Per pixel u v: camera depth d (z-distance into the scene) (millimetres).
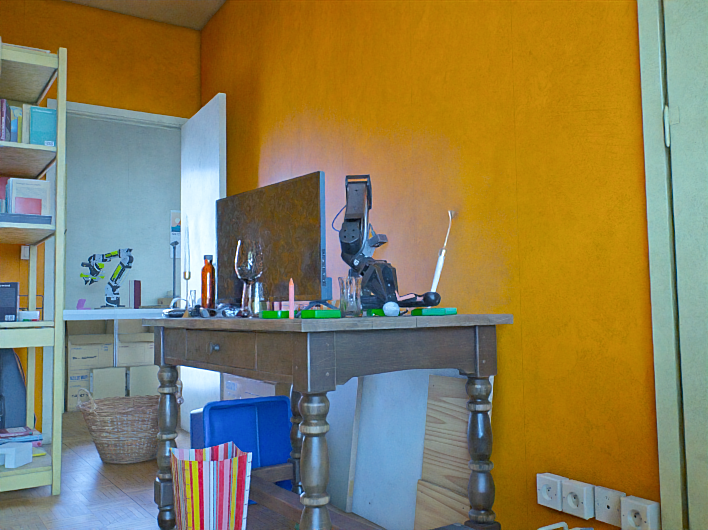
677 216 1535
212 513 2246
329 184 3055
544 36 1933
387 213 2631
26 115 3083
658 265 1582
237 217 2308
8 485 2842
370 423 2588
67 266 5713
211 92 4559
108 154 5961
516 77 2028
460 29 2264
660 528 1581
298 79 3365
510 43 2054
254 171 3850
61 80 3054
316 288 1936
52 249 4162
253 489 2415
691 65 1513
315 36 3210
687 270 1511
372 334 1719
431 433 2227
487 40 2145
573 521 1805
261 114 3777
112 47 4455
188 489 2209
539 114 1944
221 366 2032
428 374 2317
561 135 1870
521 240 1996
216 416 3019
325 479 1607
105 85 4414
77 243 5769
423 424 2301
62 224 3016
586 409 1776
